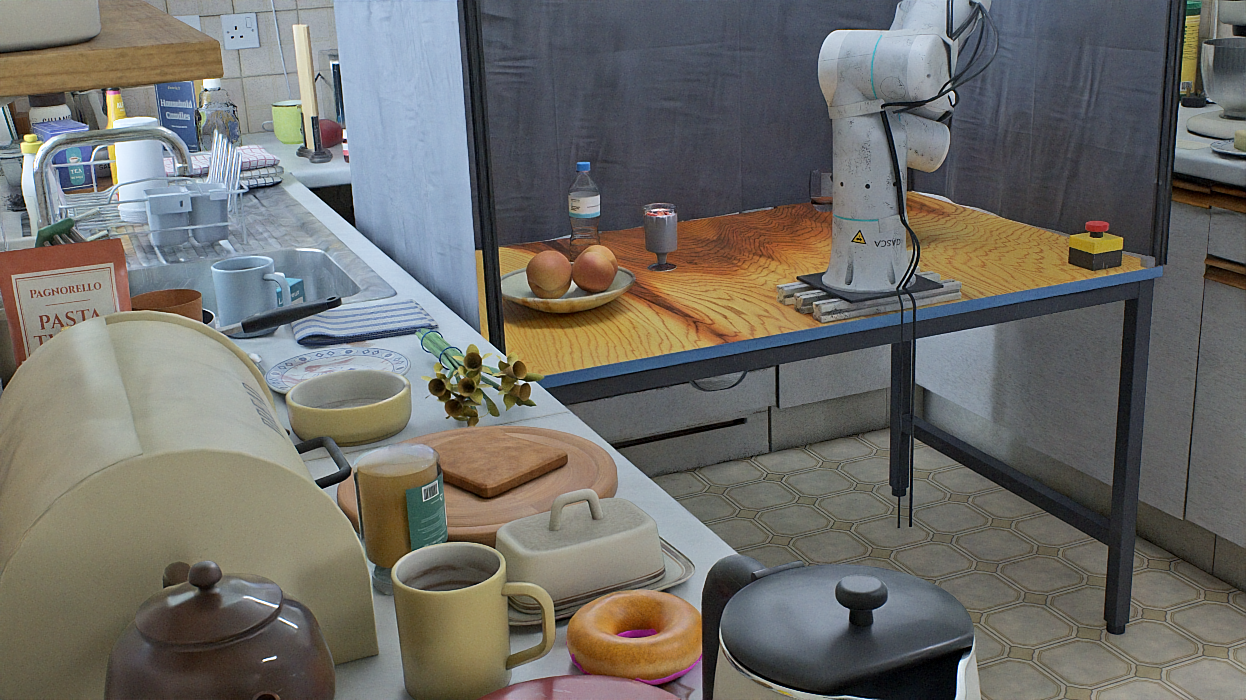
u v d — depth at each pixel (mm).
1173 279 2930
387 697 1030
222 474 1001
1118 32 2636
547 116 2945
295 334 1871
